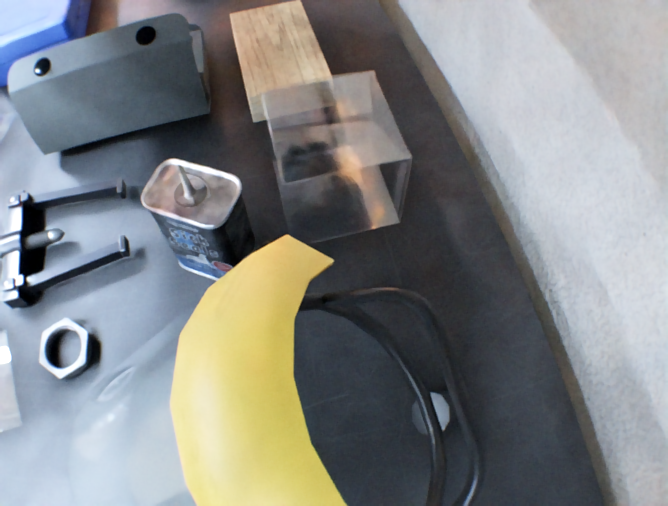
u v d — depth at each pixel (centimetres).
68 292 44.3
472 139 57.5
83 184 50.3
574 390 45.4
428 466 37.0
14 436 37.4
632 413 35.5
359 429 38.6
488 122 52.1
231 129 53.2
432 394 36.8
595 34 30.4
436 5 55.8
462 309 43.3
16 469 36.0
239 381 20.4
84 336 40.8
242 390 20.2
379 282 44.6
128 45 42.8
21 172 51.5
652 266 30.9
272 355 21.4
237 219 38.0
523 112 44.3
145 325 42.9
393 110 54.1
